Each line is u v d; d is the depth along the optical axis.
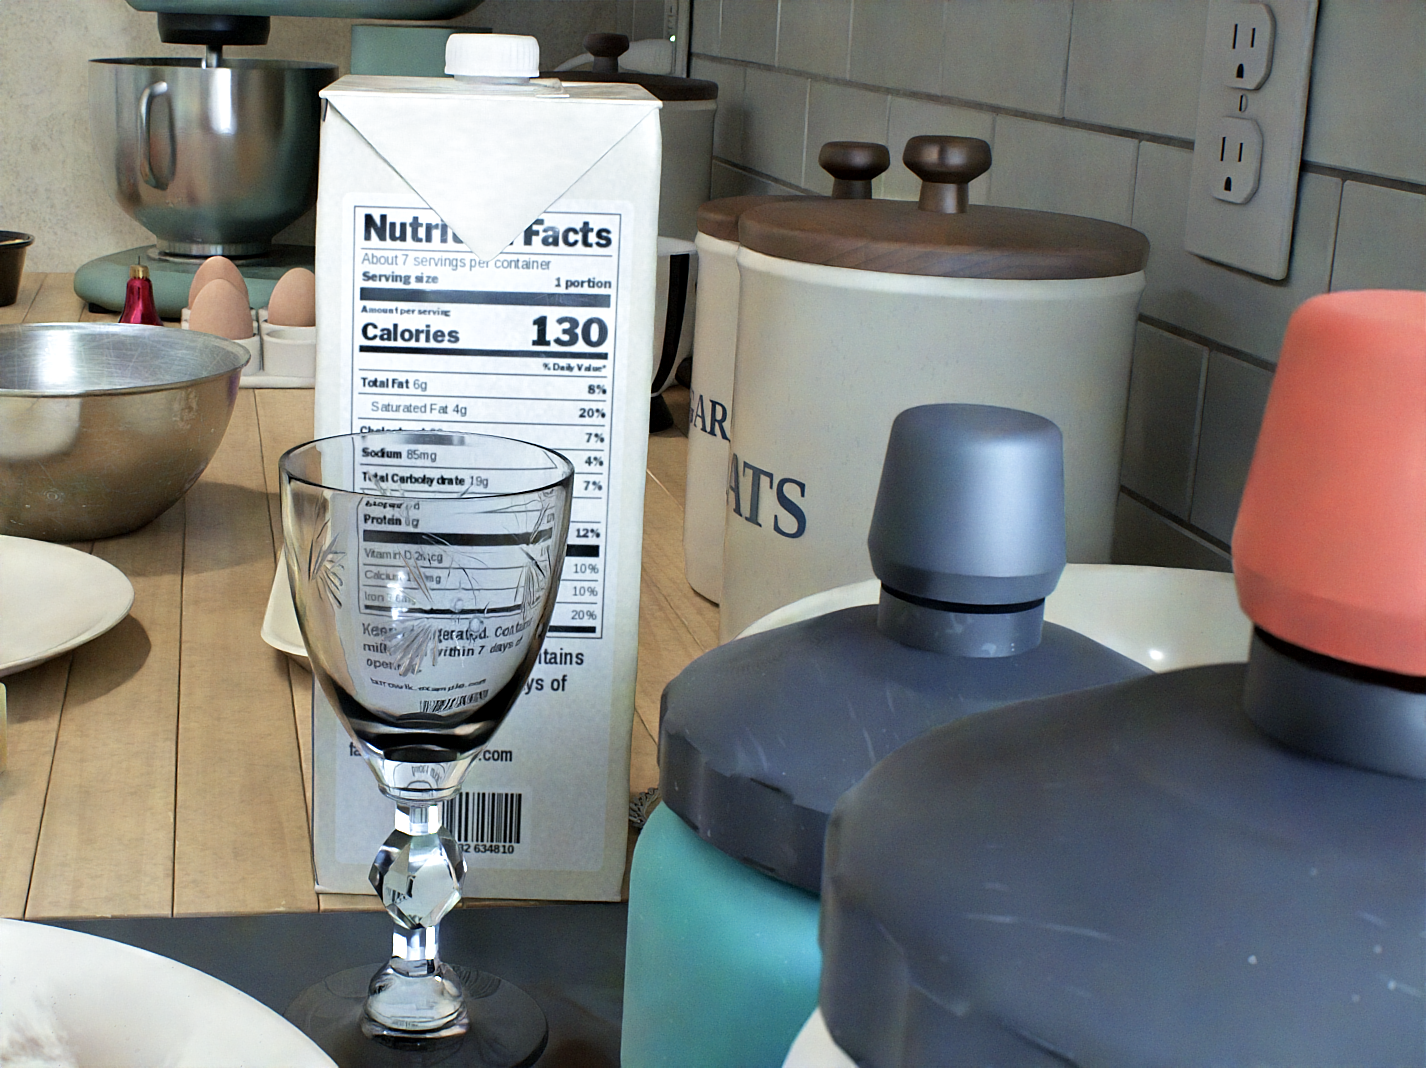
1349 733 0.116
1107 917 0.110
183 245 1.617
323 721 0.585
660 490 1.090
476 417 0.561
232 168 1.555
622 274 0.552
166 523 0.996
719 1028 0.225
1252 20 0.688
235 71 1.531
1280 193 0.677
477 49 0.571
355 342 0.557
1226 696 0.128
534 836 0.594
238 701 0.757
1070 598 0.579
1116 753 0.123
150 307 1.499
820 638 0.239
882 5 1.099
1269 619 0.118
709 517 0.880
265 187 1.573
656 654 0.825
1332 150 0.657
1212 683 0.132
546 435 0.563
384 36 1.524
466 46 0.572
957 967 0.112
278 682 0.778
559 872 0.597
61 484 0.916
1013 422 0.229
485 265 0.551
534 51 0.578
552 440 0.563
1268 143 0.684
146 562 0.930
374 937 0.575
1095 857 0.115
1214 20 0.720
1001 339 0.653
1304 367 0.116
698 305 0.881
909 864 0.122
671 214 1.323
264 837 0.639
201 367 1.035
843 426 0.673
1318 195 0.666
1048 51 0.882
